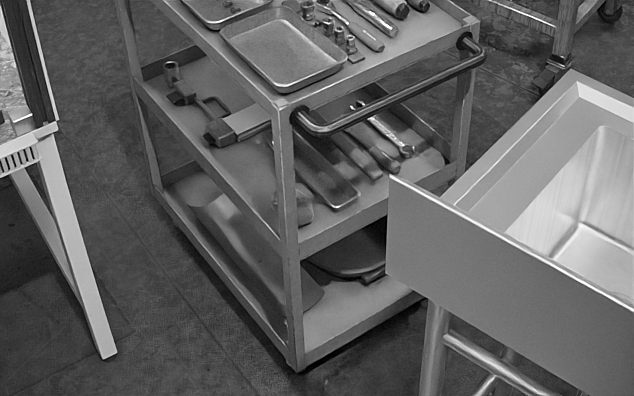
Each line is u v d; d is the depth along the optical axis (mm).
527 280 1058
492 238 1058
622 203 1463
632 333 985
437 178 1943
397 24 1762
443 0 1779
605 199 1485
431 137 2034
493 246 1065
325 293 2220
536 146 1367
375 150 2011
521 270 1055
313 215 1874
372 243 2325
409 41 1721
